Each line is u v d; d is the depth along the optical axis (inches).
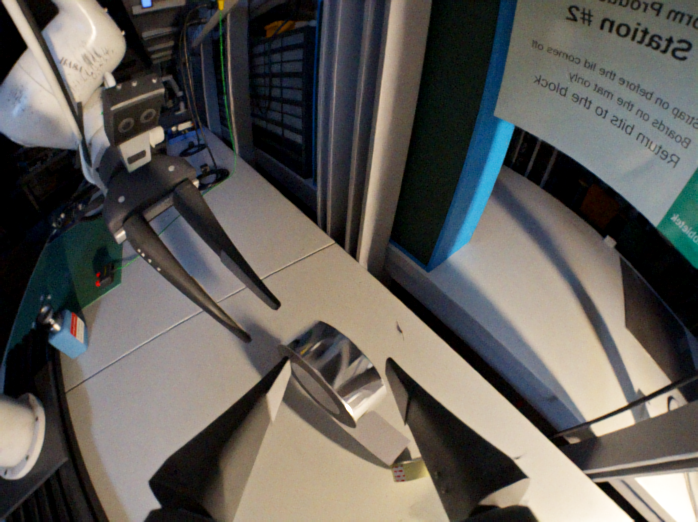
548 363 11.66
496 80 7.26
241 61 20.33
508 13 4.54
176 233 17.33
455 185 11.61
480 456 2.04
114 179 4.75
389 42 6.93
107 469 4.84
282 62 17.20
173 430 7.83
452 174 11.43
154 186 5.59
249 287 7.06
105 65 3.07
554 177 117.85
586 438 8.07
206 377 10.20
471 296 15.17
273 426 9.16
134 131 4.04
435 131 10.86
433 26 7.12
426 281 16.19
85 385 7.37
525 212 24.58
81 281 12.32
